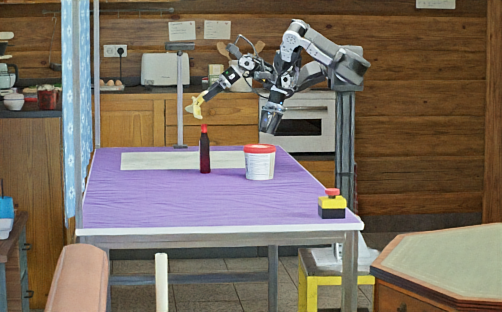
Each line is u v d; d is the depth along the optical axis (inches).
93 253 92.04
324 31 244.85
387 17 246.26
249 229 113.26
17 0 208.71
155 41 240.85
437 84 249.58
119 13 239.30
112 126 218.56
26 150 182.81
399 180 251.69
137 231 111.95
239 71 147.62
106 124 218.36
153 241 113.01
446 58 249.01
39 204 184.34
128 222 114.85
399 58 247.69
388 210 252.45
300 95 222.37
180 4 240.35
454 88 250.18
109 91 223.95
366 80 247.84
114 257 224.83
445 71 249.41
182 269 217.58
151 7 239.71
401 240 108.58
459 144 252.22
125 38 240.00
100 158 163.60
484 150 252.57
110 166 155.37
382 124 249.40
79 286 80.18
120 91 223.82
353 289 115.89
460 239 108.76
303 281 154.90
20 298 165.57
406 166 251.42
